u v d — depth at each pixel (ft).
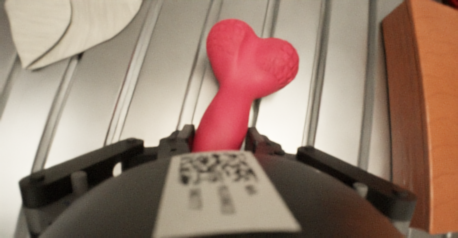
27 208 0.231
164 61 0.623
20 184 0.229
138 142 0.386
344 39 0.690
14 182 0.531
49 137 0.588
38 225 0.236
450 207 0.492
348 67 0.674
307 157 0.375
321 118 0.637
